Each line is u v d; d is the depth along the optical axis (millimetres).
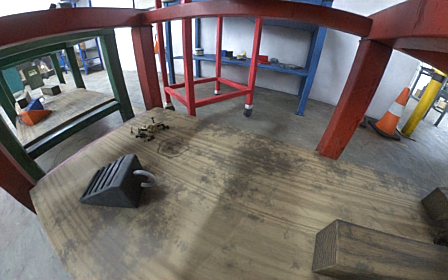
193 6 304
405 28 106
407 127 992
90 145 377
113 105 628
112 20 292
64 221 174
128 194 208
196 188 286
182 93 1316
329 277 154
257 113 1062
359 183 308
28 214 280
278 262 181
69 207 198
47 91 722
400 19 113
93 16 241
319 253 170
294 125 961
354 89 267
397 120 896
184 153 366
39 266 183
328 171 342
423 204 230
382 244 132
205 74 1820
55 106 572
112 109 628
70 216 185
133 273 147
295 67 1100
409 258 105
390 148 821
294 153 395
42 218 161
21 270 145
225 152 381
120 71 596
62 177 247
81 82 840
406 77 914
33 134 356
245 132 463
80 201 205
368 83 247
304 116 1094
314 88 1408
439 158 746
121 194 198
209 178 310
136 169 245
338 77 1244
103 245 166
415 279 81
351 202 265
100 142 369
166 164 331
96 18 251
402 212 227
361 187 297
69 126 451
